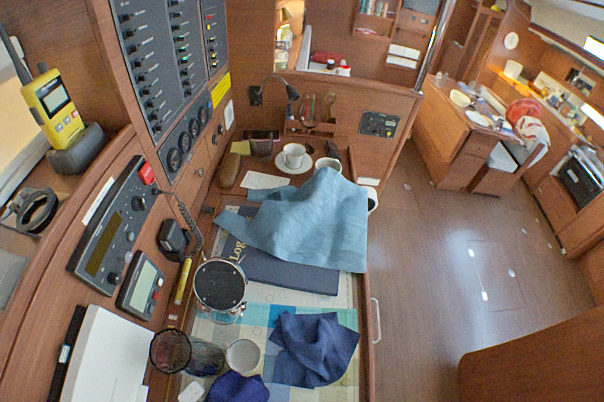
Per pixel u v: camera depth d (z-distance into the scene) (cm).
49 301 18.5
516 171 180.9
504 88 252.5
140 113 34.2
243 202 71.6
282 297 54.7
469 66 295.6
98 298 27.5
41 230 20.2
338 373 43.3
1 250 16.9
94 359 20.8
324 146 92.0
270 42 68.9
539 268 155.7
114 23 22.1
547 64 209.5
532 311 131.0
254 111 90.9
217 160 79.0
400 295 139.8
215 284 46.4
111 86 27.2
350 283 58.1
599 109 145.0
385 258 156.0
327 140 90.5
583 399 36.2
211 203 70.4
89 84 26.4
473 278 148.9
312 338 47.6
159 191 38.9
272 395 40.7
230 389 39.2
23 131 24.5
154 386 38.7
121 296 31.9
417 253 159.9
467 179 189.6
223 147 83.7
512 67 233.1
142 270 37.2
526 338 70.2
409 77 294.4
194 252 58.5
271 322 50.4
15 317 13.5
